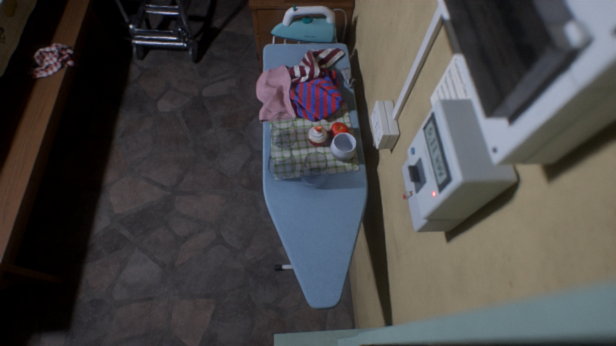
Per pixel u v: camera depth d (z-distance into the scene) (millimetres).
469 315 221
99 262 1830
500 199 519
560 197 406
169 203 1994
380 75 1138
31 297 1737
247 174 2100
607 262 348
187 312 1737
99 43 2376
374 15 1189
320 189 1135
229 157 2148
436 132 527
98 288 1770
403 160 945
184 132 2218
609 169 343
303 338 914
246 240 1916
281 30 1434
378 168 1204
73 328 1683
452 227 652
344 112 1280
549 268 426
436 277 756
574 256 388
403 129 936
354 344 653
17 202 1494
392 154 1040
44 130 1663
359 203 1118
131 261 1838
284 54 1401
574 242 388
